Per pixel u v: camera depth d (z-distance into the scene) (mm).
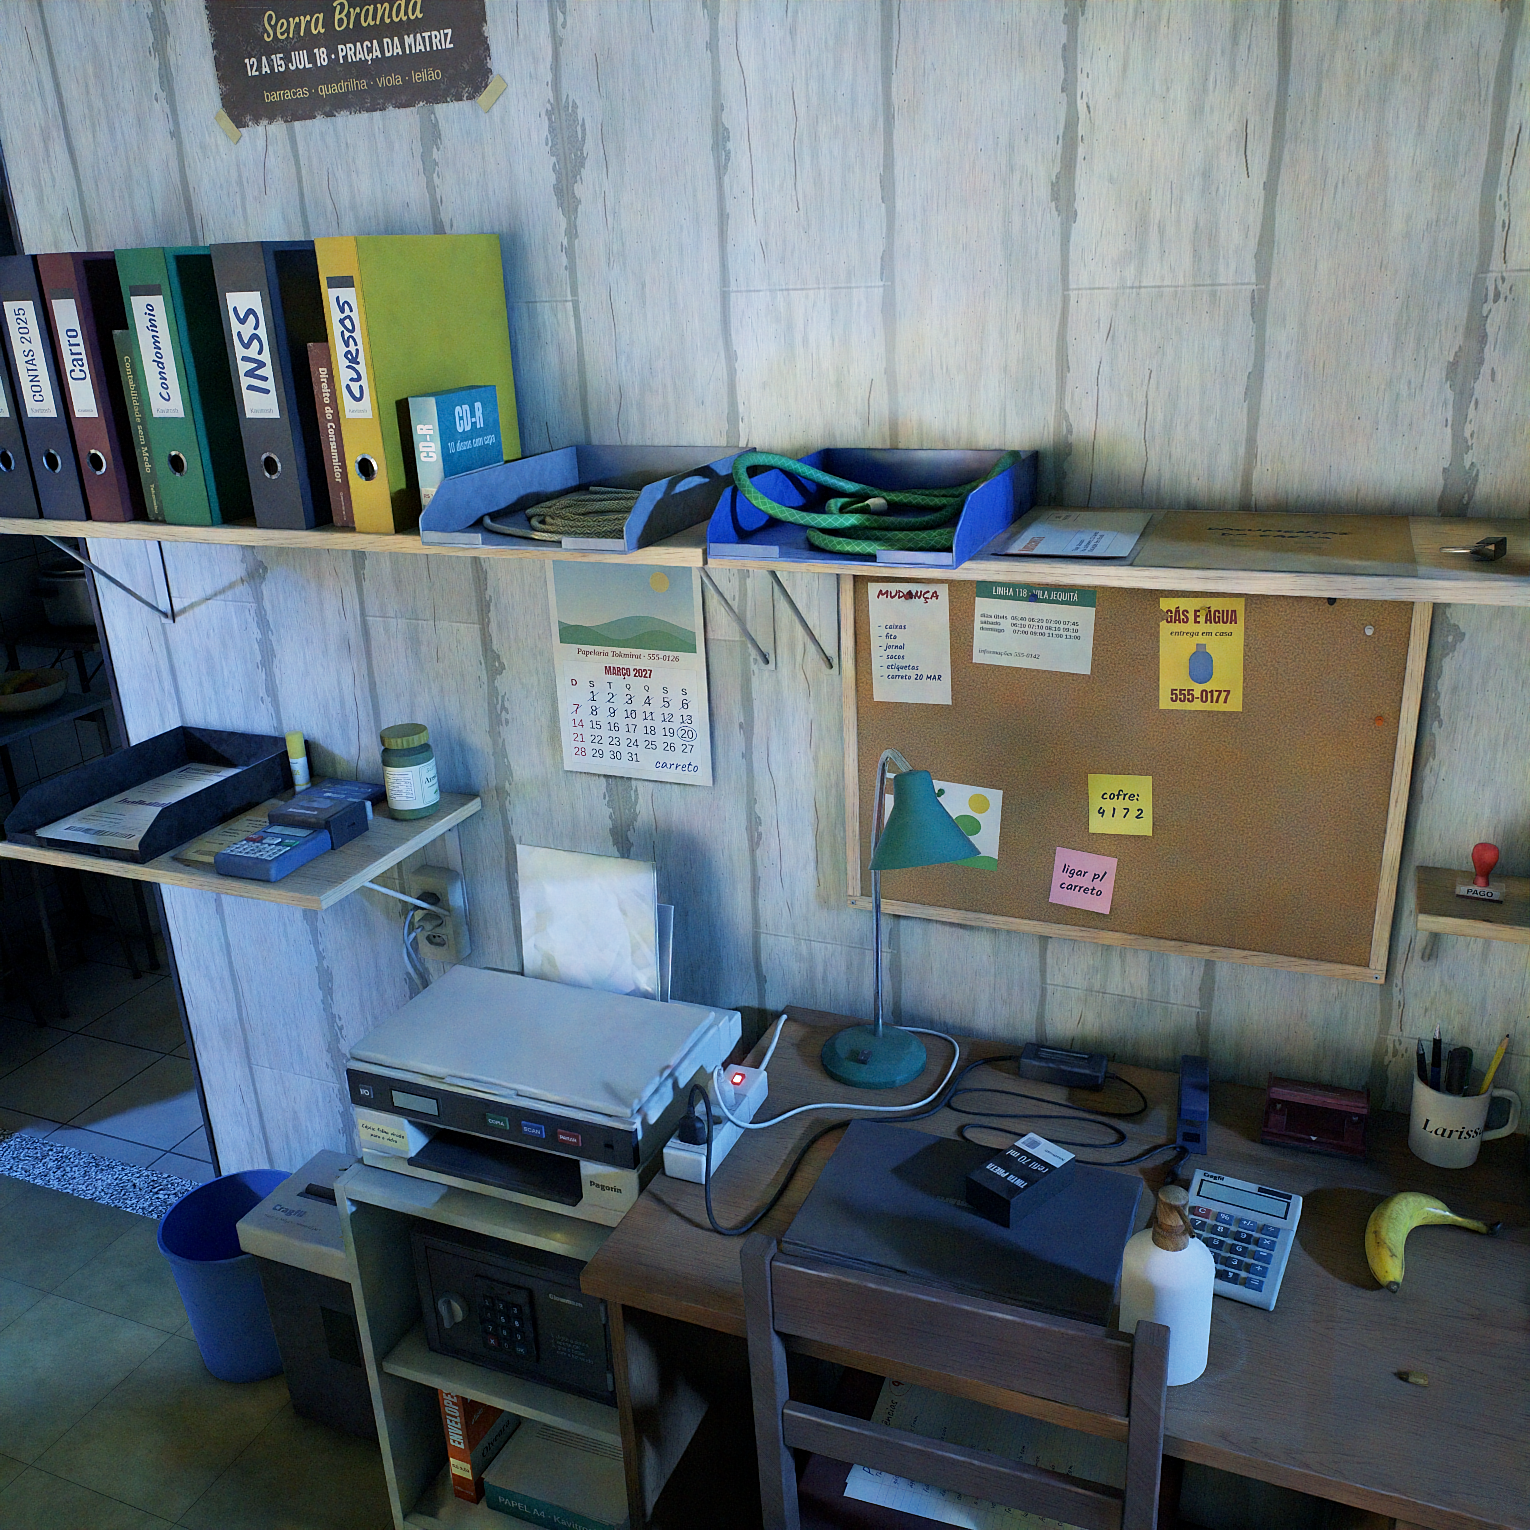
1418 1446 1193
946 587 1650
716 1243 1477
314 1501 2094
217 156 1858
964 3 1442
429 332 1615
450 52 1678
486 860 2091
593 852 2007
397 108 1730
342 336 1531
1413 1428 1211
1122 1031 1772
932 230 1531
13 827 1965
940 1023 1874
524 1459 2000
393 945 2228
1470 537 1328
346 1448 2185
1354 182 1361
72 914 3719
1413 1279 1381
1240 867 1625
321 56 1747
